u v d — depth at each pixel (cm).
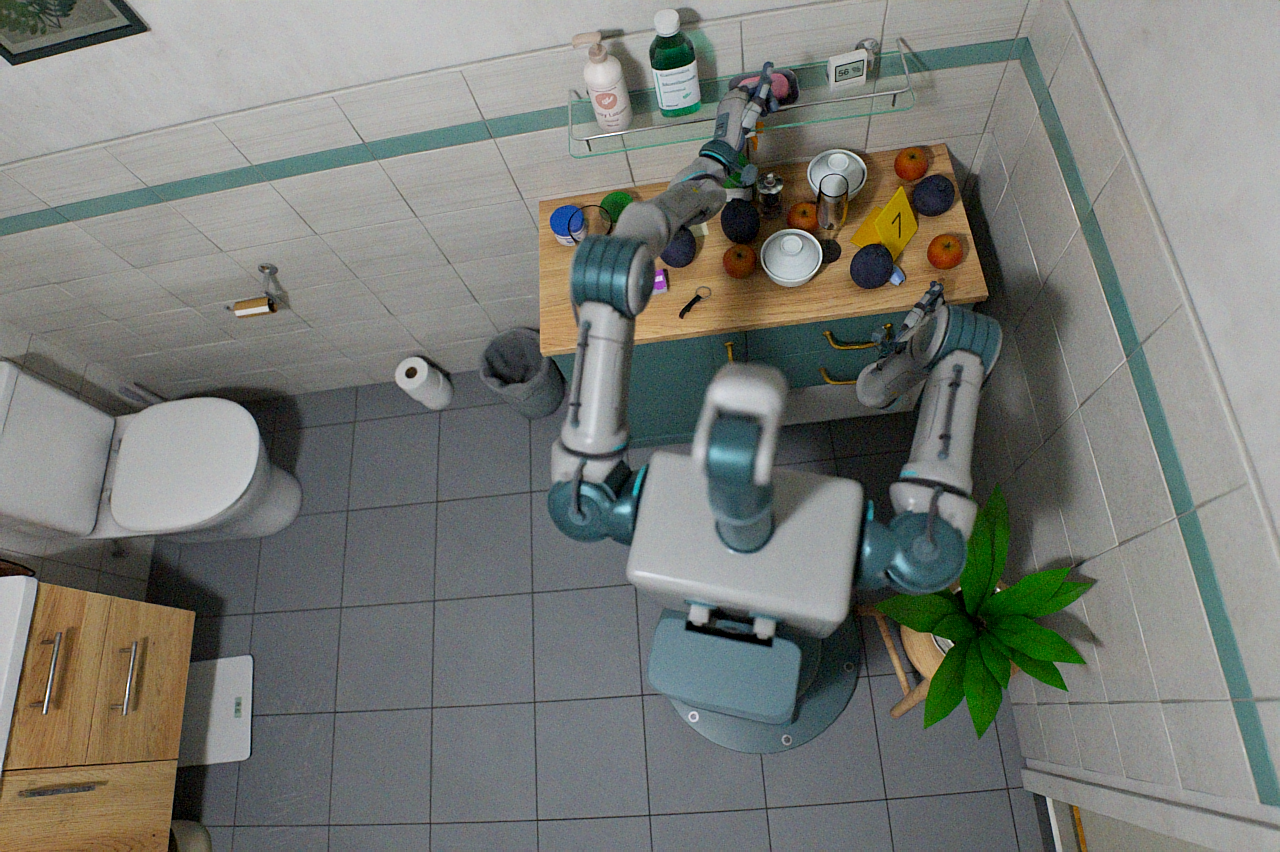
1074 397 135.0
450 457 239.3
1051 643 126.3
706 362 171.8
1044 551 157.4
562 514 96.7
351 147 150.2
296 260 184.7
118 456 205.0
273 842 204.0
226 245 176.6
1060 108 125.4
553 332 157.5
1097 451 128.2
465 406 245.1
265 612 229.9
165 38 123.0
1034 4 127.3
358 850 200.0
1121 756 129.1
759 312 151.9
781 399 64.0
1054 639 126.6
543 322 158.8
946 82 143.9
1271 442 84.7
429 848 197.8
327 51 128.9
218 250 178.2
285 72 132.3
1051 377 144.3
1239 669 93.3
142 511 196.9
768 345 164.0
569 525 97.0
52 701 153.6
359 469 242.8
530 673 211.0
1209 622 99.2
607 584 217.0
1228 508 92.7
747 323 151.4
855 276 146.0
